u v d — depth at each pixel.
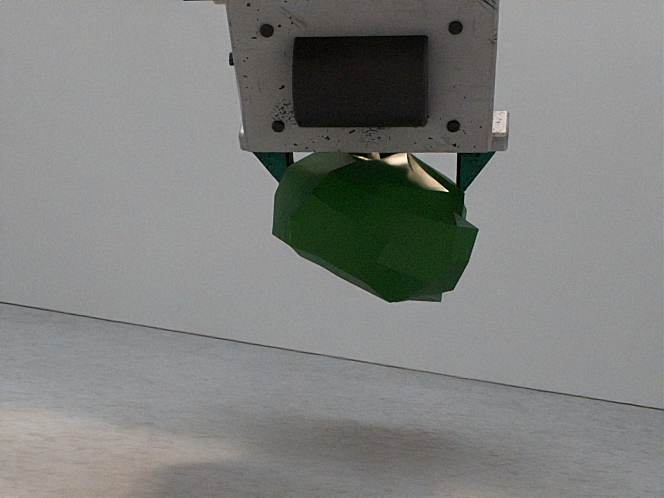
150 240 1.113
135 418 0.728
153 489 0.576
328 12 0.583
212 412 0.772
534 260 1.003
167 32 1.075
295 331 1.082
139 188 1.108
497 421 0.856
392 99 0.592
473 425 0.831
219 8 1.056
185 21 1.068
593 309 0.994
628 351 0.991
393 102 0.593
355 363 1.053
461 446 0.757
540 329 1.011
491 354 1.028
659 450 0.818
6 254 1.165
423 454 0.721
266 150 0.653
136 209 1.113
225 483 0.602
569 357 1.007
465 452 0.741
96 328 1.080
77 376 0.841
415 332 1.046
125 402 0.771
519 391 1.002
